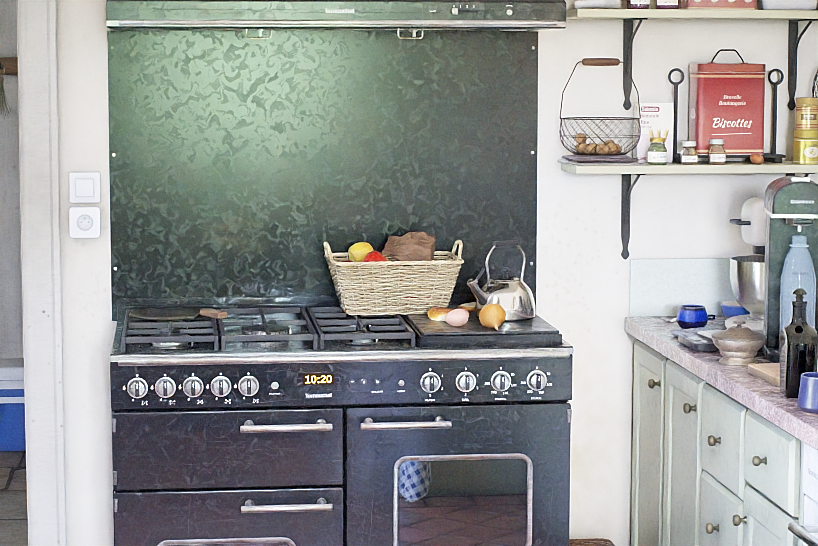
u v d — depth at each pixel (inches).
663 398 195.99
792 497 155.18
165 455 179.83
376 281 193.81
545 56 204.58
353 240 204.13
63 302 201.50
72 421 203.00
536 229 206.32
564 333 208.19
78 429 203.17
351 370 181.01
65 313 201.65
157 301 201.17
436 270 194.47
